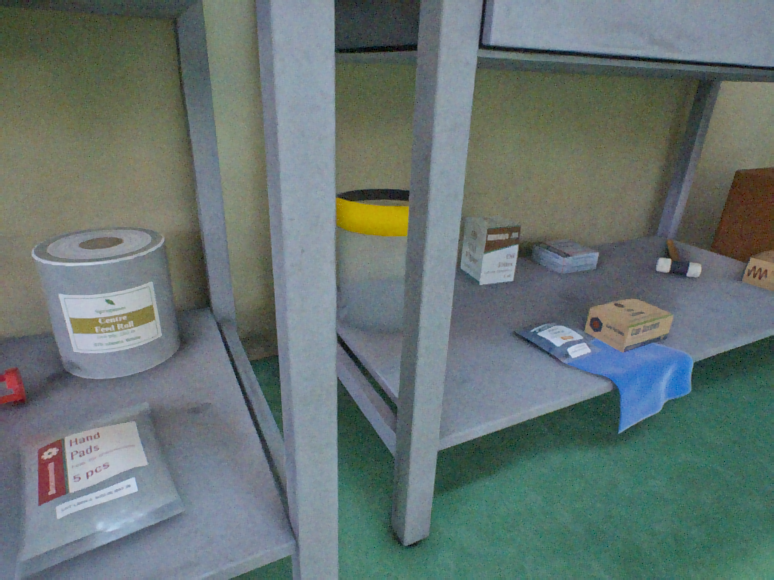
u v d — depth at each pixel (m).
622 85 1.393
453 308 1.070
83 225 0.917
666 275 1.306
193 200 0.988
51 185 0.870
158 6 0.621
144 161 0.922
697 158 1.539
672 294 1.189
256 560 0.511
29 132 0.827
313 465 0.482
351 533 0.756
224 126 0.961
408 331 0.597
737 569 0.724
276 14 0.316
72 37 0.805
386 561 0.715
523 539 0.758
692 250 1.515
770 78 0.851
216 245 0.958
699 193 1.761
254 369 1.159
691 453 0.950
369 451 0.922
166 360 0.839
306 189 0.370
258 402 0.775
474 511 0.803
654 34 0.541
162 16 0.746
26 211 0.868
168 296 0.827
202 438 0.666
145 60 0.862
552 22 0.476
